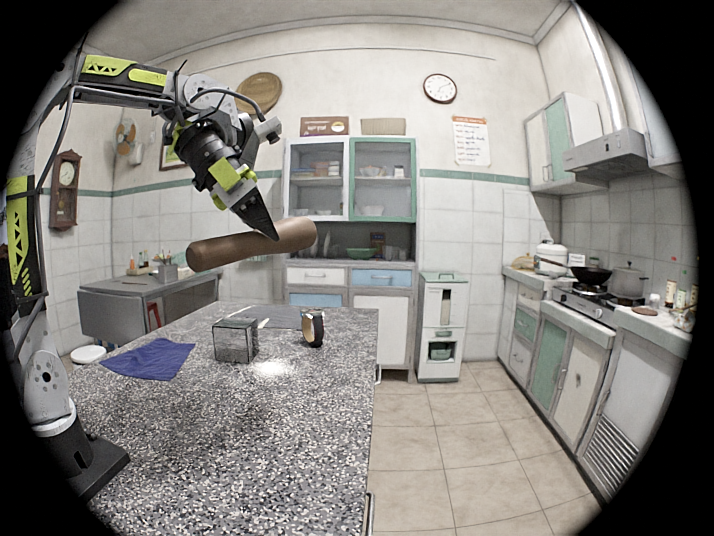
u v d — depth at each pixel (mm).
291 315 973
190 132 352
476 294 2481
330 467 322
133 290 1609
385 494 1110
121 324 1581
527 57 2134
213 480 274
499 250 2417
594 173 1440
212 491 255
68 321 2125
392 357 2191
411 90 2331
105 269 2727
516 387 1987
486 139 2312
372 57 2321
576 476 935
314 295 2195
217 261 319
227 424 395
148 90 271
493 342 2512
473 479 1138
